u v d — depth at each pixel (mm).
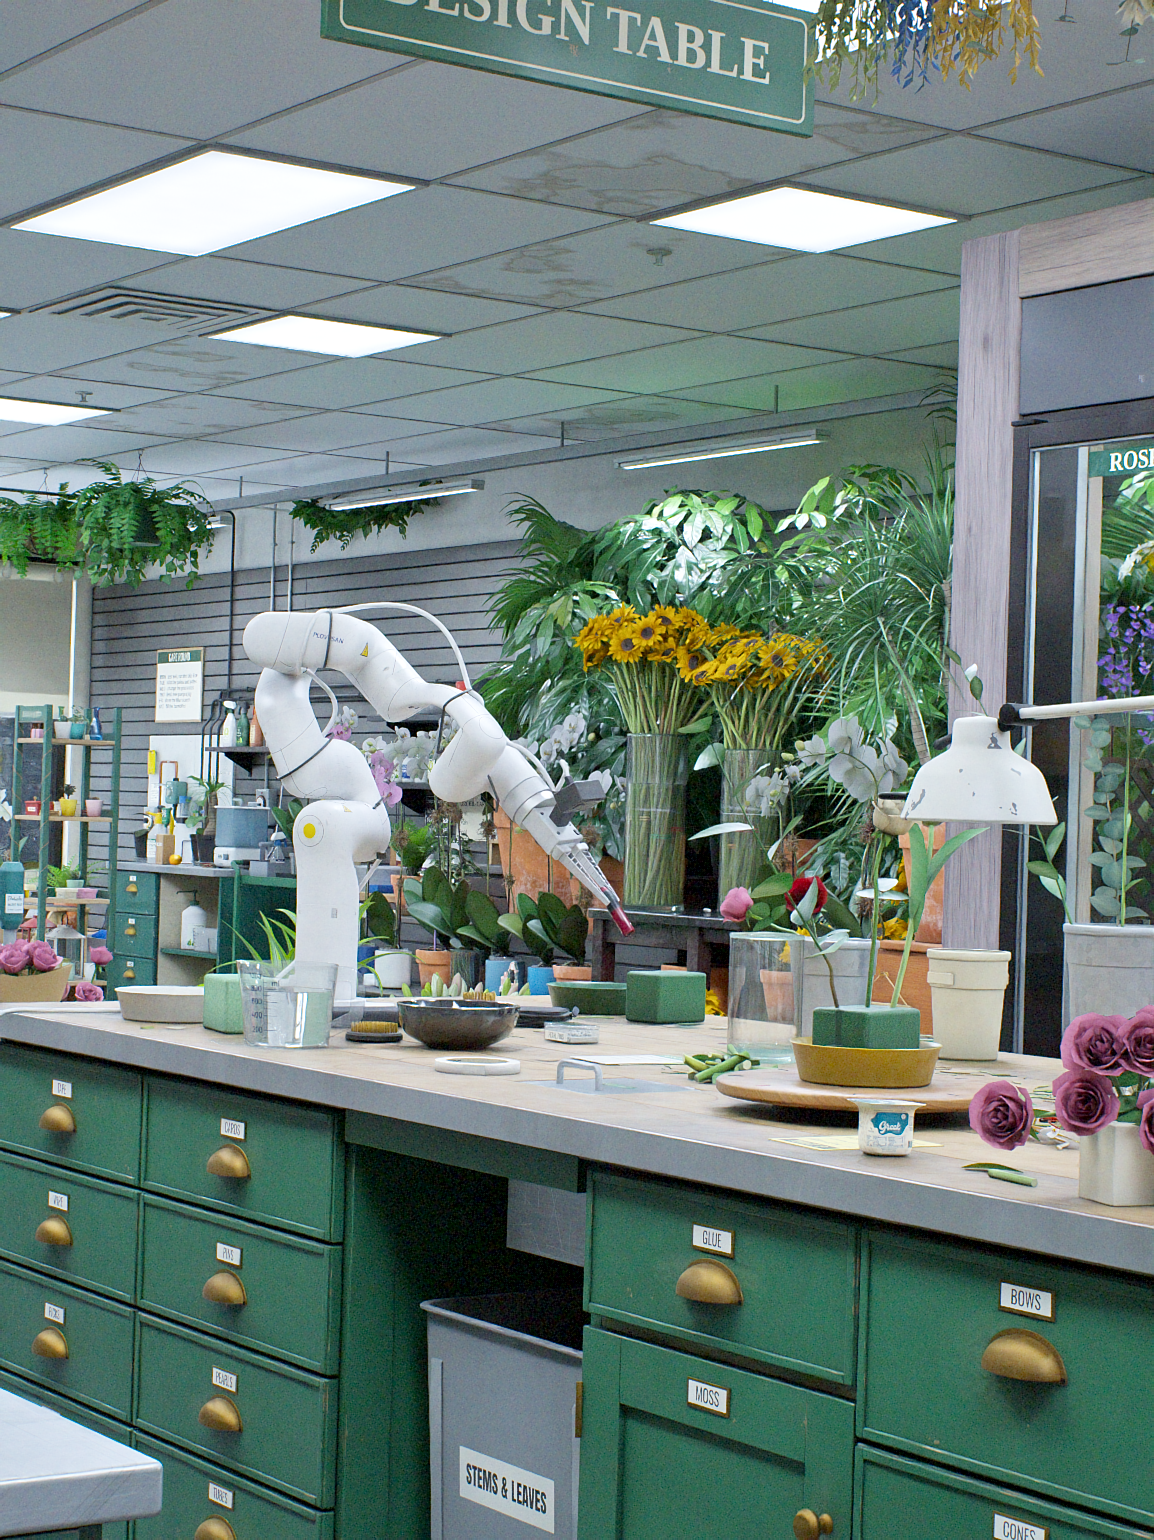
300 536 13903
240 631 14343
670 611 9009
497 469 11464
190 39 5671
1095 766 3931
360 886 4440
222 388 10460
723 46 4191
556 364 9655
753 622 9631
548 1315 3567
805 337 8959
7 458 12850
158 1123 3875
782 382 9899
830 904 6947
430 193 7026
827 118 6151
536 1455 3249
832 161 6551
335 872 4308
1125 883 3772
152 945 13924
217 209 7251
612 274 8009
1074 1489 2424
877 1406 2636
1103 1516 2402
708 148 6461
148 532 12261
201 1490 3735
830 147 6415
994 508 6295
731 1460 2826
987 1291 2520
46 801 11616
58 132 6501
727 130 6286
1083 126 6151
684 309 8529
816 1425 2708
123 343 9494
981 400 6342
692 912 9074
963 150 6405
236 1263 3673
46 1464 1464
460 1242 3571
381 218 7343
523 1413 3270
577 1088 3342
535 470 12208
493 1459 3321
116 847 11796
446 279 8163
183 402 10860
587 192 6959
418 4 3890
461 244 7650
